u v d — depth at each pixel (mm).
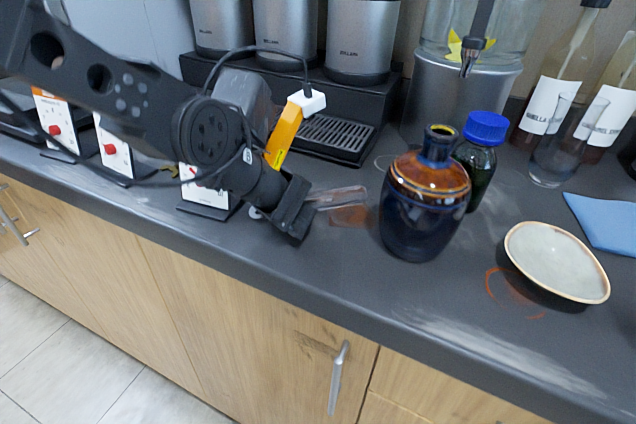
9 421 999
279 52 327
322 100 367
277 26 654
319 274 376
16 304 1328
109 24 632
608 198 540
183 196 464
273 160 367
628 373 298
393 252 401
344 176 555
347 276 375
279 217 375
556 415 296
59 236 715
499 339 320
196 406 1058
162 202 471
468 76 491
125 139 228
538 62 671
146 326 807
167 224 433
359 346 420
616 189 565
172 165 556
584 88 661
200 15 715
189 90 238
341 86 652
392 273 382
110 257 646
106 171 202
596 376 294
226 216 444
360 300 349
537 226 423
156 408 1047
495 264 403
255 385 690
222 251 400
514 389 302
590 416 278
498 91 551
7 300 1341
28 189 637
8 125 585
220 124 257
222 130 265
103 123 221
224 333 602
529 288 374
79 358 1164
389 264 394
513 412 355
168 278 575
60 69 153
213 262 423
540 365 300
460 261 404
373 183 542
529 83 697
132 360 1167
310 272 377
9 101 158
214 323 597
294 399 633
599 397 279
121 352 1189
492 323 334
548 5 616
